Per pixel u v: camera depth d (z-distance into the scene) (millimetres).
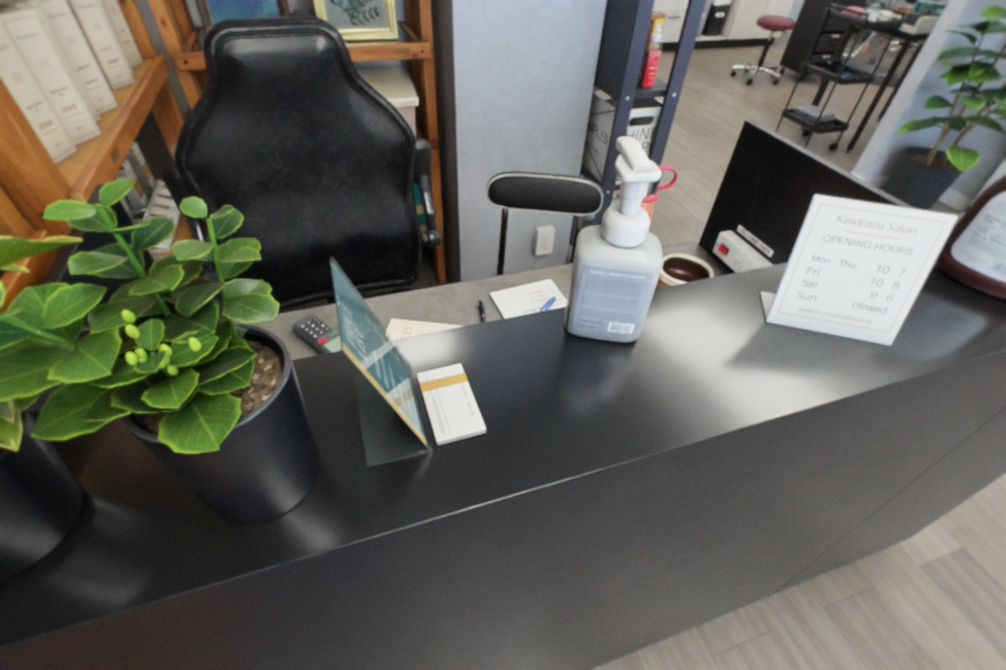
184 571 335
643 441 426
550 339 516
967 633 1272
